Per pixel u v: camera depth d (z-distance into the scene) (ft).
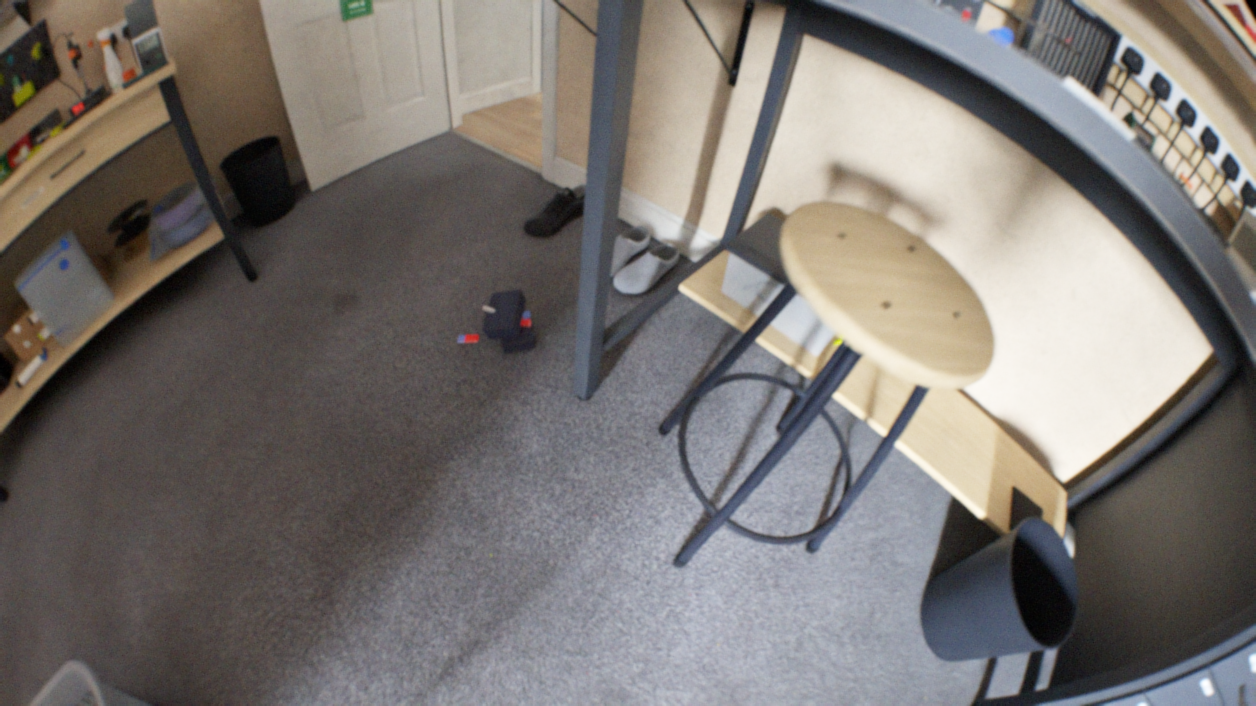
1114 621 1.176
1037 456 2.654
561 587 2.579
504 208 4.987
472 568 2.606
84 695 1.052
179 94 3.189
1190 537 0.793
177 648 1.899
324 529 2.640
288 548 2.518
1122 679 0.793
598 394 3.471
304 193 5.233
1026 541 2.017
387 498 2.831
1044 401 2.433
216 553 2.389
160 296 3.928
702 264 3.667
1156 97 0.628
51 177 1.568
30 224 1.592
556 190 5.297
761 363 3.777
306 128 4.541
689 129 3.677
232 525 2.538
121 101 1.805
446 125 6.279
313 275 4.163
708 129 3.542
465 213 4.897
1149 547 1.161
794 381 3.680
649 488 3.021
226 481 2.732
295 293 3.990
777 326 3.195
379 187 5.274
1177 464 1.146
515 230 4.719
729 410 3.454
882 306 1.273
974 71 1.580
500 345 3.709
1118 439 1.894
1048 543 1.866
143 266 3.221
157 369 3.284
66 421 2.732
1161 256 1.067
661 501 2.967
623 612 2.505
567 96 4.394
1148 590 0.998
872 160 2.678
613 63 1.469
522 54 6.925
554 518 2.851
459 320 3.856
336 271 4.207
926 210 2.573
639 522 2.868
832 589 2.598
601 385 3.524
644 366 3.668
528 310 3.975
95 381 3.094
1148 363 1.496
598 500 2.947
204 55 3.181
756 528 2.869
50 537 1.983
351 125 5.043
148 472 2.639
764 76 2.865
